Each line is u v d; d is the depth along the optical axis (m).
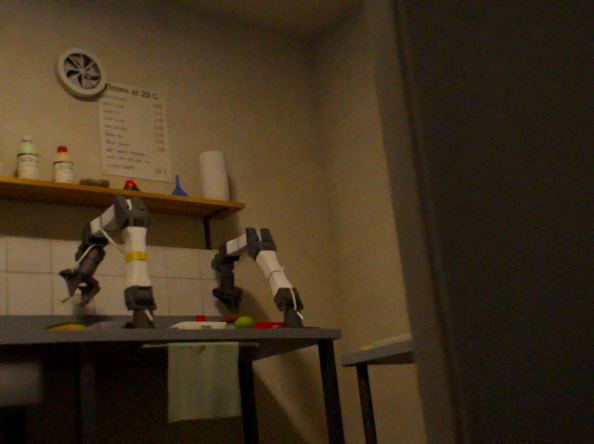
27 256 3.025
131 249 2.680
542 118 0.949
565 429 0.899
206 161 3.471
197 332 2.643
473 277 1.003
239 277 3.563
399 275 3.599
